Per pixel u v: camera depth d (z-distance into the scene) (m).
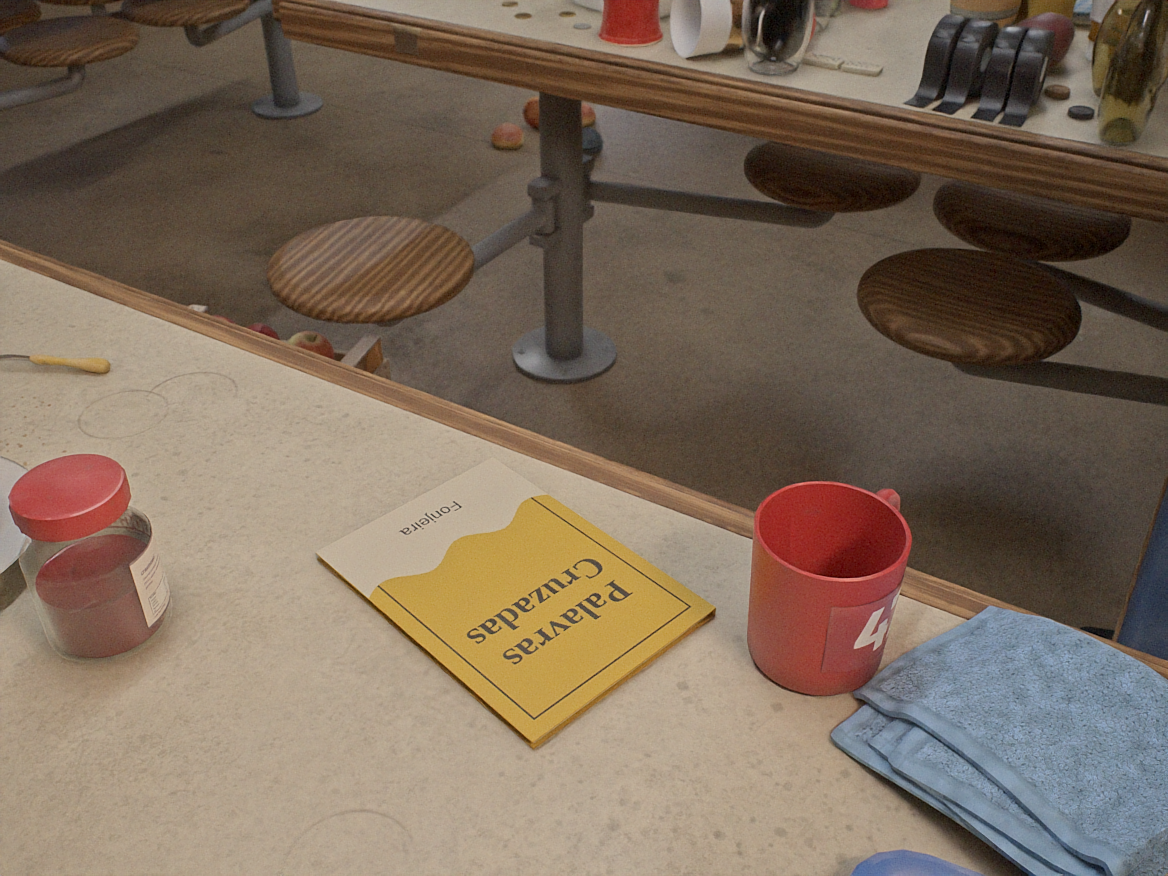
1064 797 0.521
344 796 0.567
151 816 0.558
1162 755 0.539
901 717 0.584
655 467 2.026
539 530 0.721
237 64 3.822
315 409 0.842
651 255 2.691
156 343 0.918
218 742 0.594
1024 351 1.503
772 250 2.712
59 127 3.357
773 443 2.084
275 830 0.551
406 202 2.932
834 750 0.590
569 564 0.696
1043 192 1.279
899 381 2.251
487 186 3.013
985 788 0.535
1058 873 0.501
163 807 0.562
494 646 0.641
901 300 1.591
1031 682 0.583
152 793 0.569
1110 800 0.519
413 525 0.725
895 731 0.581
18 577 0.696
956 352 1.508
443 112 3.457
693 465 2.030
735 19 1.469
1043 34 1.306
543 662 0.631
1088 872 0.493
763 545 0.585
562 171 2.063
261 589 0.687
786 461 2.040
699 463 2.035
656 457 2.050
